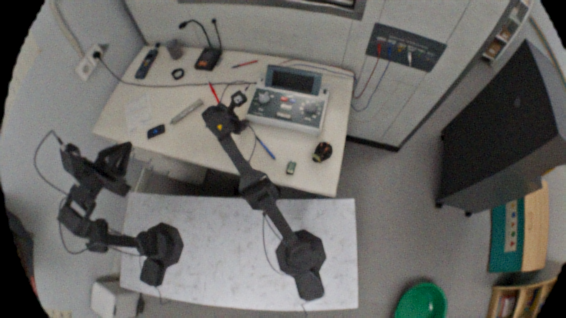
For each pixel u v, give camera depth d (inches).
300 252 31.60
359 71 43.11
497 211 56.83
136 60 44.69
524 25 56.10
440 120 72.96
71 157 11.31
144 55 45.17
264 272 36.23
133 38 44.60
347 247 37.83
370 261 56.51
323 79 41.75
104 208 46.90
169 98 40.27
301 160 35.79
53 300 24.94
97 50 34.06
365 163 66.82
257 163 35.56
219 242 37.95
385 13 30.21
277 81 37.66
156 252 33.53
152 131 37.21
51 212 30.01
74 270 35.51
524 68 30.42
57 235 31.36
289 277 35.96
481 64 85.96
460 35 28.56
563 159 22.88
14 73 13.83
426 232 59.01
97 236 18.19
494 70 83.94
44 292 22.34
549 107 22.90
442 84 39.24
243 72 42.34
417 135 70.53
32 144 24.17
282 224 29.15
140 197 40.53
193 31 41.77
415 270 55.12
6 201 15.11
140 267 34.72
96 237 17.80
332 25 35.02
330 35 37.04
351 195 63.28
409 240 58.33
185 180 59.34
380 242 58.36
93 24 31.54
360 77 44.53
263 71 42.40
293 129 36.96
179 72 42.69
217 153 36.13
